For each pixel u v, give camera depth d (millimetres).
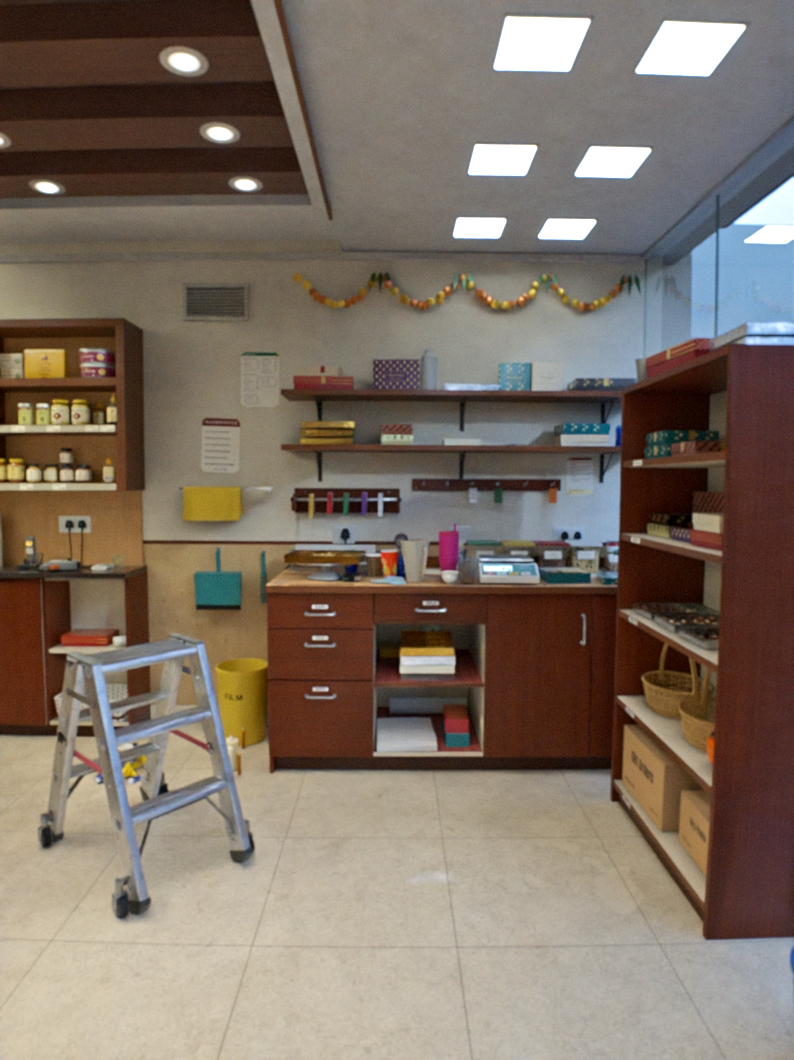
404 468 3606
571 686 3003
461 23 1731
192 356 3565
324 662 2993
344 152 2445
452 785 2937
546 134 2302
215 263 3534
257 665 3567
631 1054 1509
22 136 2185
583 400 3484
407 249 3485
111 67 1820
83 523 3577
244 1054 1510
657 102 2087
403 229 3206
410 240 3353
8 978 1727
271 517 3621
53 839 2410
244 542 3629
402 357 3569
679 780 2331
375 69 1937
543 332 3563
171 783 2931
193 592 3645
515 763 3096
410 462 3604
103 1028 1573
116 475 3591
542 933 1947
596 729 3016
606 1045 1536
